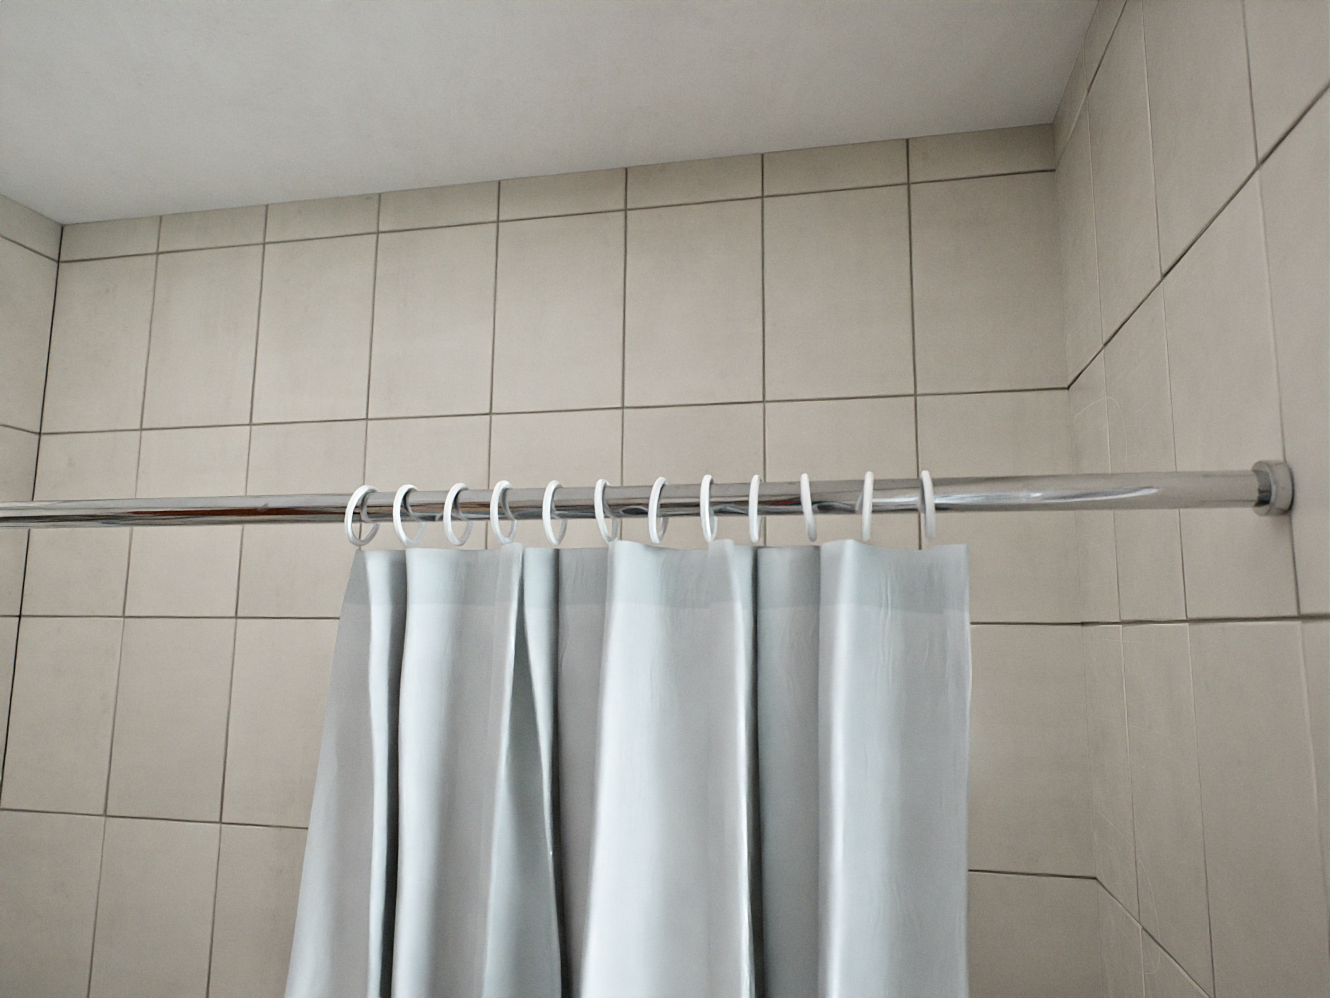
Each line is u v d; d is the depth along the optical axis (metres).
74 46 1.089
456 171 1.380
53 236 1.558
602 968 0.602
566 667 0.677
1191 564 0.753
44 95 1.191
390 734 0.679
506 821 0.680
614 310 1.332
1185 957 0.789
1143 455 0.873
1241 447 0.651
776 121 1.236
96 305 1.537
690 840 0.624
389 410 1.388
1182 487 0.591
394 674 0.689
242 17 1.034
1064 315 1.185
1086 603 1.104
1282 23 0.575
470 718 0.690
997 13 1.016
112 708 1.419
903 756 0.622
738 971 0.572
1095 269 1.030
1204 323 0.714
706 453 1.271
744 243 1.303
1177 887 0.806
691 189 1.333
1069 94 1.131
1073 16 1.020
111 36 1.070
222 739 1.370
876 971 0.607
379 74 1.139
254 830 1.338
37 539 1.495
